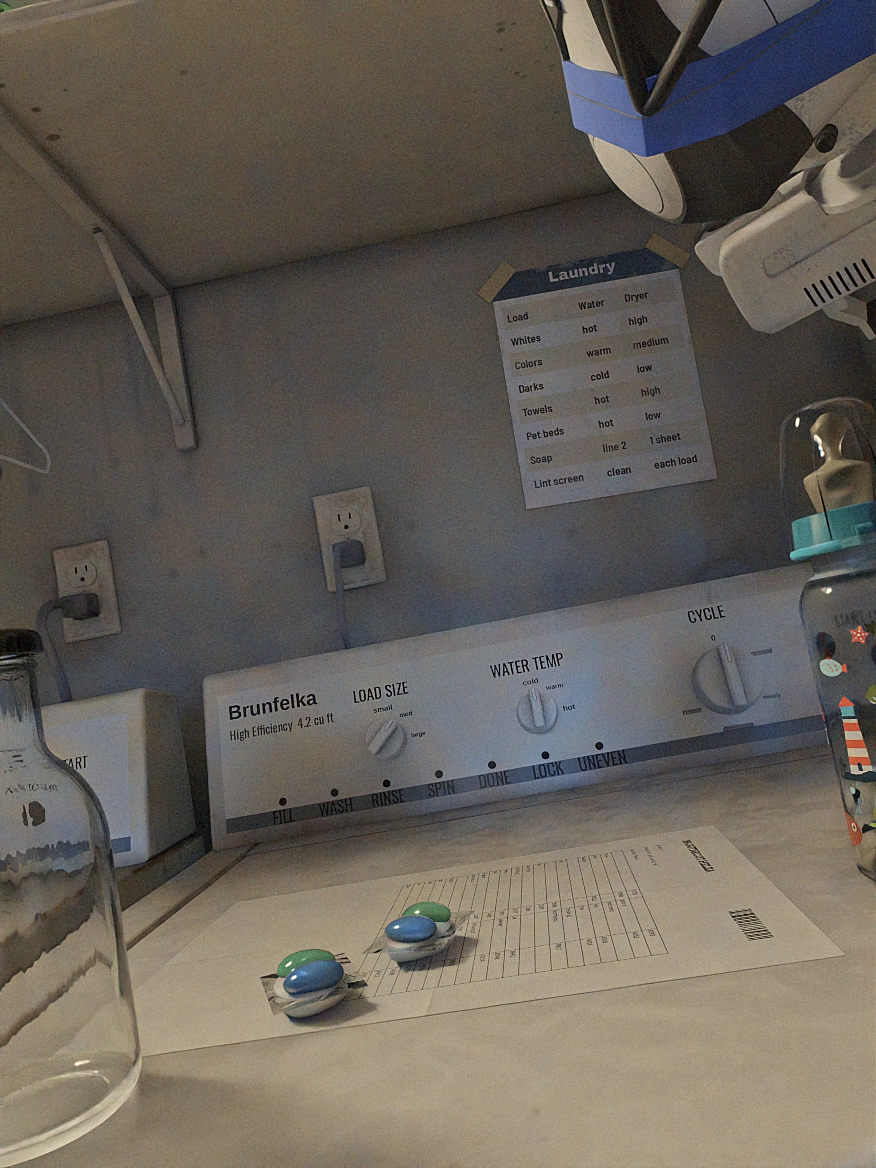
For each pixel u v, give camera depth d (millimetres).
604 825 548
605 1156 202
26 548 1001
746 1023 254
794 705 710
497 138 832
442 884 476
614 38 286
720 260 523
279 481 982
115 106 693
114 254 890
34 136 711
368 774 736
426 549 961
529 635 759
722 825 492
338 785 737
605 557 943
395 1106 243
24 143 700
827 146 419
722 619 741
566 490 951
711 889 381
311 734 754
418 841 606
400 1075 261
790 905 343
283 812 735
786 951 299
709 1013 264
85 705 792
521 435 961
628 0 288
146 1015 355
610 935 347
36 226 836
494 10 666
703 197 339
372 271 993
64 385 1014
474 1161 210
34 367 1019
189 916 511
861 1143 190
